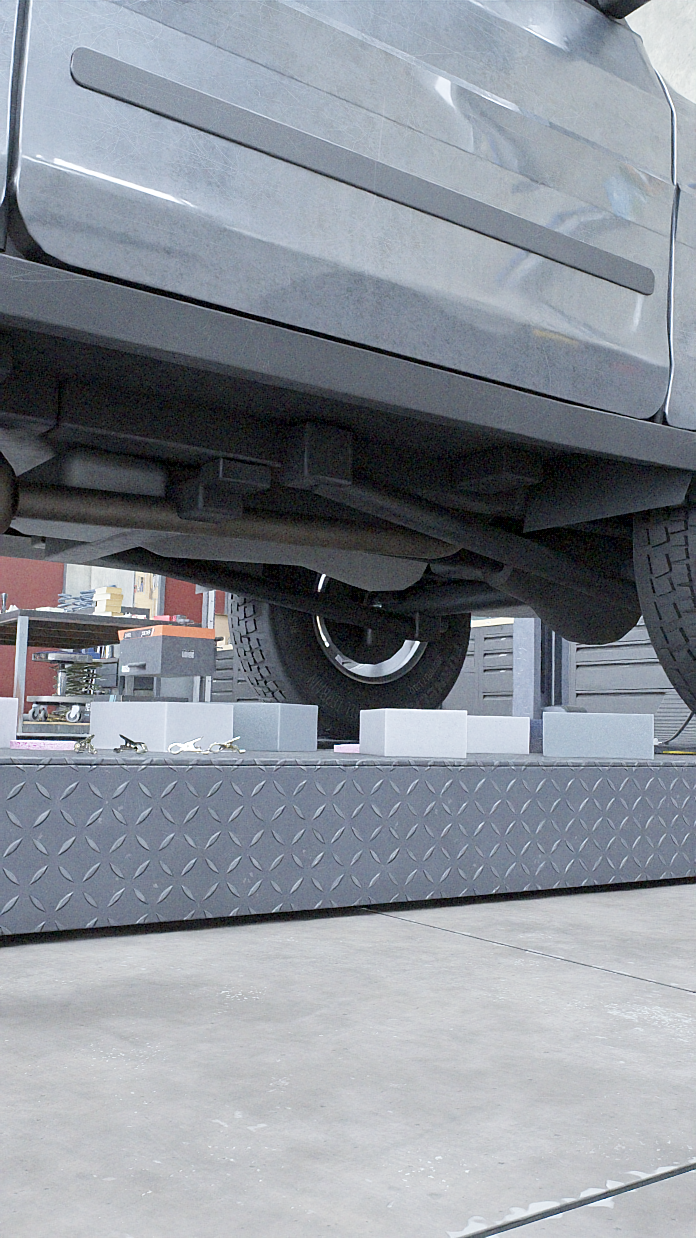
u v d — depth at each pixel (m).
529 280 1.631
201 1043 0.725
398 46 1.500
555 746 1.646
